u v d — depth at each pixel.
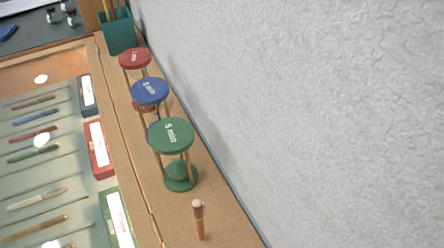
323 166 0.179
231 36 0.238
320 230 0.209
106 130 0.499
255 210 0.349
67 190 0.535
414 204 0.117
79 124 0.664
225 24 0.240
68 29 0.791
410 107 0.105
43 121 0.668
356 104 0.133
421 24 0.088
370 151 0.134
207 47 0.303
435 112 0.095
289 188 0.237
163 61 0.576
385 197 0.133
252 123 0.263
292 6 0.151
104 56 0.665
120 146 0.474
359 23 0.114
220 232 0.370
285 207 0.259
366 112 0.129
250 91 0.243
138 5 0.640
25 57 0.673
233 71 0.261
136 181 0.427
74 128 0.654
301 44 0.157
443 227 0.105
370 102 0.124
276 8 0.165
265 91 0.218
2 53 0.703
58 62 0.737
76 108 0.704
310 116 0.174
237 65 0.248
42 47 0.734
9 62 0.658
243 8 0.202
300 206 0.229
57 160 0.586
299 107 0.182
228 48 0.253
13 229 0.469
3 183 0.537
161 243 0.360
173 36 0.426
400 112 0.110
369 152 0.135
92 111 0.673
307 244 0.240
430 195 0.107
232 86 0.277
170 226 0.374
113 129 0.501
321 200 0.194
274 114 0.217
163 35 0.491
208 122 0.410
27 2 0.931
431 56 0.089
